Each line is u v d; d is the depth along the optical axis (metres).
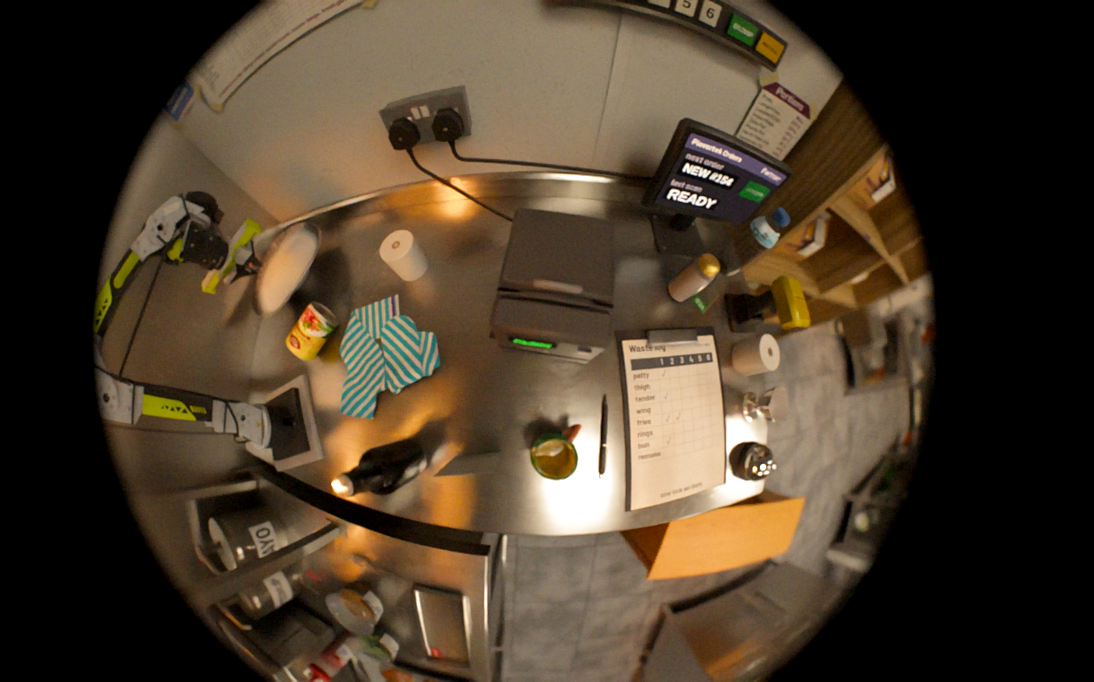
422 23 0.135
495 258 0.449
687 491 0.313
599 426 0.362
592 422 0.364
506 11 0.131
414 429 0.377
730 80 0.145
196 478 0.190
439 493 0.347
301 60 0.120
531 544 1.040
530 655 0.766
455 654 0.235
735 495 0.298
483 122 0.324
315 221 0.500
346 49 0.139
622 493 0.329
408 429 0.377
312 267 0.488
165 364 0.165
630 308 0.408
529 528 0.325
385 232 0.490
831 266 0.377
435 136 0.290
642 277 0.422
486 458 0.326
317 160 0.334
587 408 0.371
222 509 0.233
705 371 0.365
